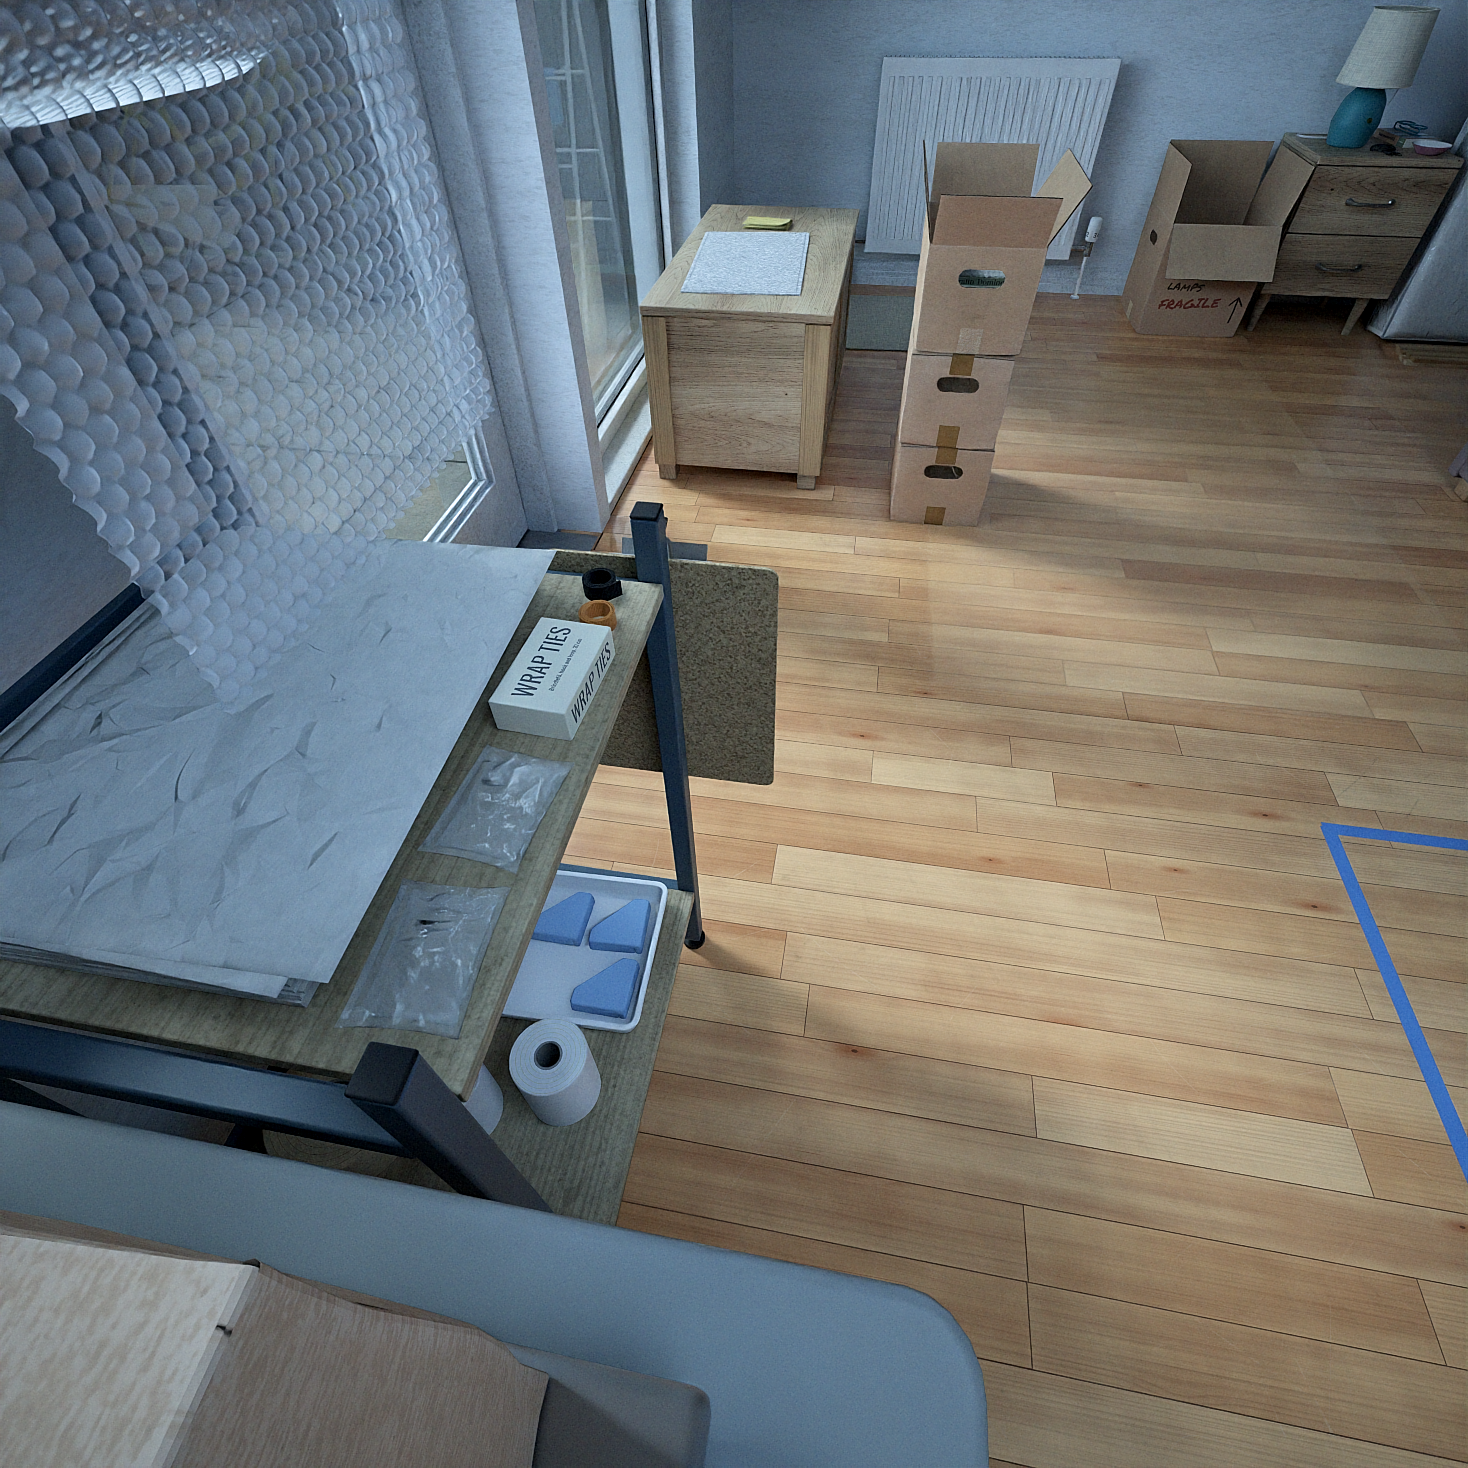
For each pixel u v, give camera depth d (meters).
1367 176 2.476
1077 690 1.597
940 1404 0.271
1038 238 1.519
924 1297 0.293
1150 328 2.859
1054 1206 0.970
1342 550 1.922
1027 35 2.659
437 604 0.624
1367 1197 0.972
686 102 2.420
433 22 1.295
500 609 0.619
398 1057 0.349
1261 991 1.155
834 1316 0.288
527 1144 0.870
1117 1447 0.819
